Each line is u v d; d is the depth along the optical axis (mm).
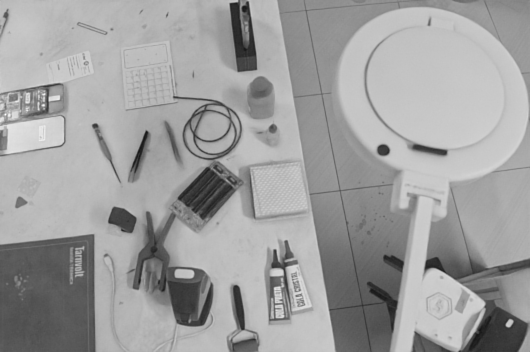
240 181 863
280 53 965
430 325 626
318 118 1798
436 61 396
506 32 1947
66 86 937
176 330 768
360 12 1976
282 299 775
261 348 762
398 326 332
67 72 948
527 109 389
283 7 1984
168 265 798
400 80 390
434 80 389
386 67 395
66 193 857
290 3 1992
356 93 393
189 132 901
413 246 344
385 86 388
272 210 814
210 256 816
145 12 1002
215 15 999
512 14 1984
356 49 409
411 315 332
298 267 790
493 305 1308
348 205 1674
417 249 343
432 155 373
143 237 828
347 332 1520
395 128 378
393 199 373
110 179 867
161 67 950
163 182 865
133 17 997
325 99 1828
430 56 398
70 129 903
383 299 680
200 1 1012
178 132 901
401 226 1646
